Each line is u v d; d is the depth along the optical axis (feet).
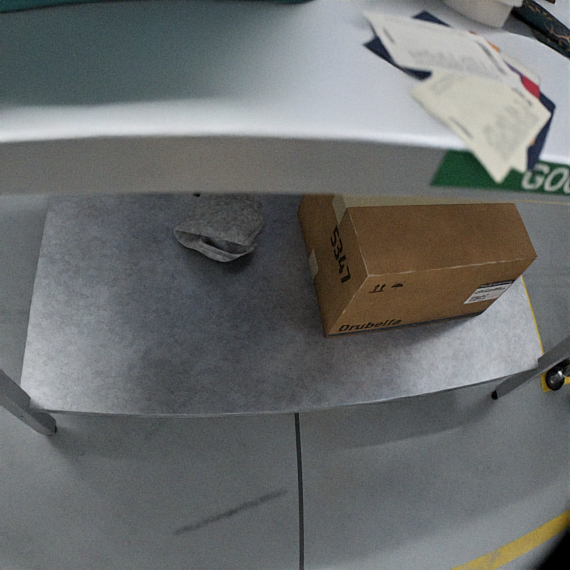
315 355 2.642
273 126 0.655
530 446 2.671
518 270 2.175
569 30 0.980
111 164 0.710
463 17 0.937
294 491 2.798
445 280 2.166
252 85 0.711
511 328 2.614
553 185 0.693
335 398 2.478
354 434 3.004
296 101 0.689
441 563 2.260
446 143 0.645
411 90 0.709
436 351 2.587
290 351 2.667
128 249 3.108
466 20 0.928
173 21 0.835
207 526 2.689
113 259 3.067
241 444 3.030
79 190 0.898
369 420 3.055
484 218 2.225
